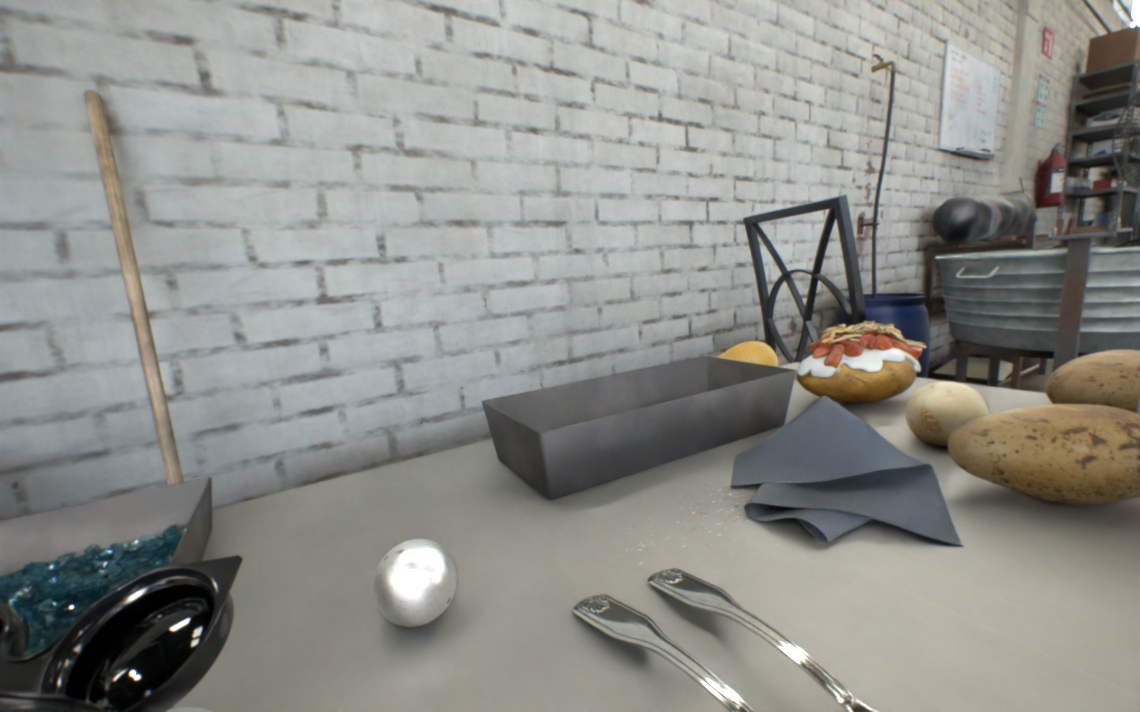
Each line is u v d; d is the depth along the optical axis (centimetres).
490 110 132.0
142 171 93.3
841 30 226.5
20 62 83.1
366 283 119.0
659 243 174.8
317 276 113.1
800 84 212.2
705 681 19.3
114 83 90.0
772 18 196.0
